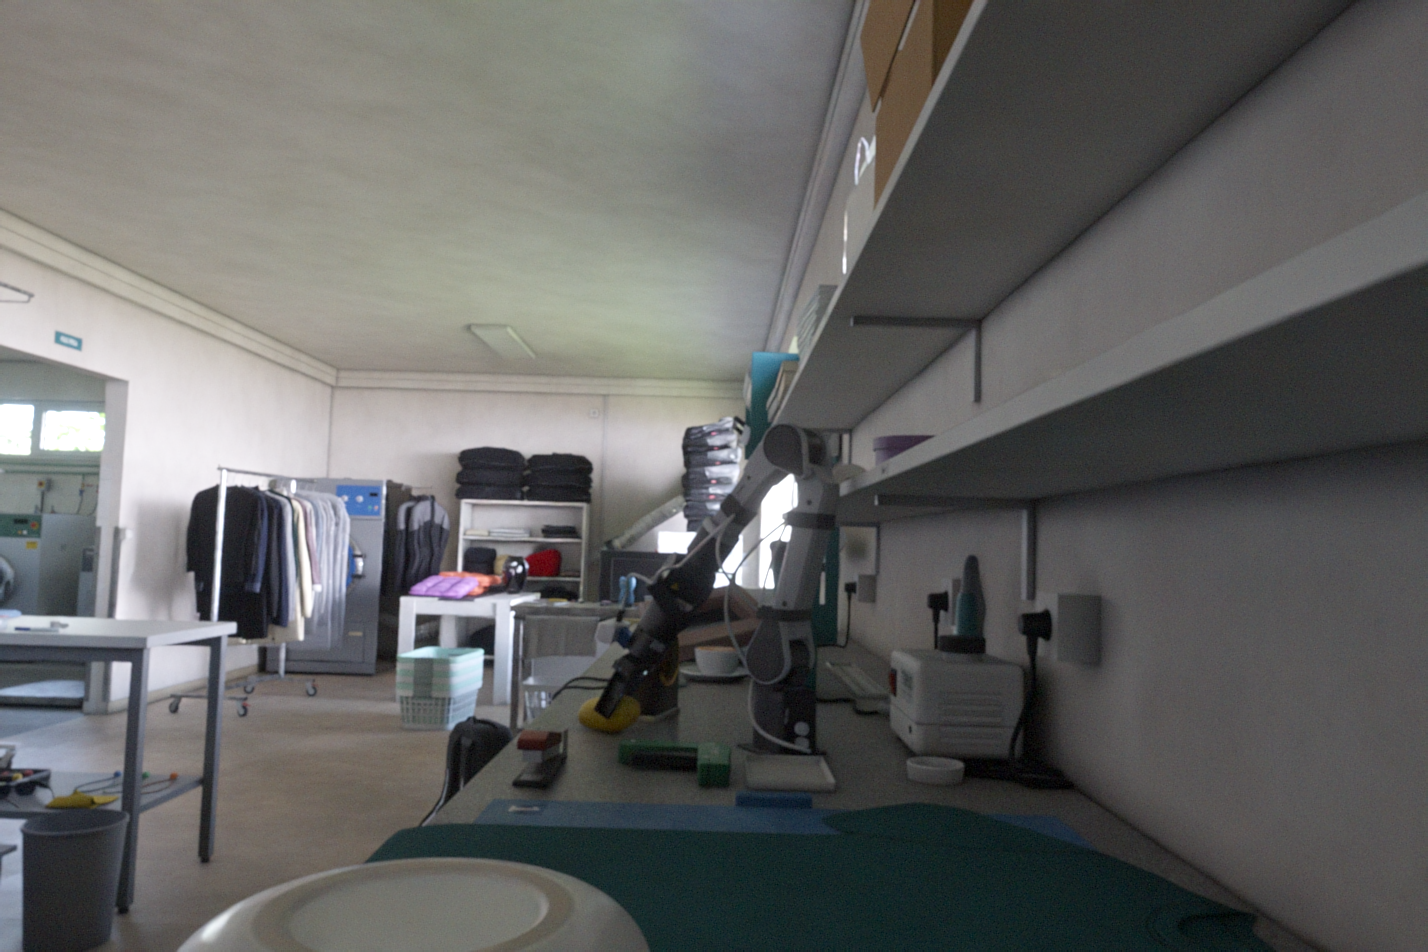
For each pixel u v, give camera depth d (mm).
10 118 4148
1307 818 756
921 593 2174
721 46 3375
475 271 6295
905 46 1155
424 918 232
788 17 3178
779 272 6110
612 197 4877
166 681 7235
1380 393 473
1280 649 798
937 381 2077
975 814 1032
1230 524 881
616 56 3466
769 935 690
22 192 5062
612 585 5871
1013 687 1308
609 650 2599
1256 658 833
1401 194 671
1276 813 797
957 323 1741
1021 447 754
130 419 6696
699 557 1431
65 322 6001
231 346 8051
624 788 1133
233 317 7852
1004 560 1562
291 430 9234
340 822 4220
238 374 8183
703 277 6275
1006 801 1126
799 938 686
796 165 4400
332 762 5332
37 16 3312
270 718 6550
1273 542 813
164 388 7095
